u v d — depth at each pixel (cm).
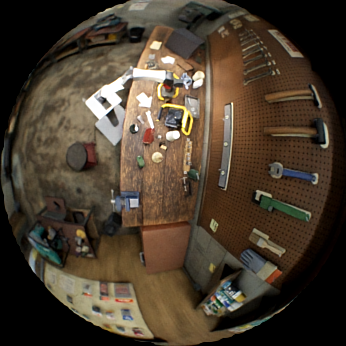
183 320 34.8
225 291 38.5
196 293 76.0
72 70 82.9
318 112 13.5
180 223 109.7
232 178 68.3
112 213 161.4
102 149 144.2
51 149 104.4
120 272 93.9
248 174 56.9
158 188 92.8
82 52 71.1
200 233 99.1
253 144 53.5
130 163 81.2
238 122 62.5
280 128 33.8
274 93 32.9
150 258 97.3
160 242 98.2
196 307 49.6
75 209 121.4
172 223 108.5
